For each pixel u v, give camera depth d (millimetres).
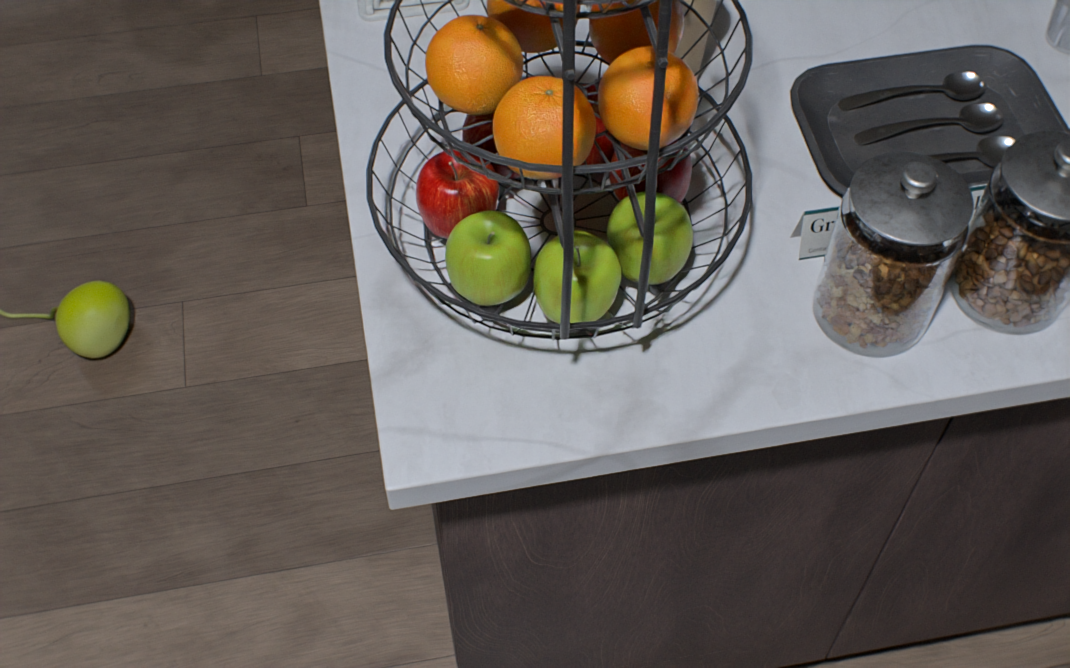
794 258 1178
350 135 1263
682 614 1500
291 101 2490
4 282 2228
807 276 1166
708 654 1633
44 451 2034
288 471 2016
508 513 1200
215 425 2064
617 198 1218
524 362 1108
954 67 1310
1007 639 1865
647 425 1073
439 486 1047
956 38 1352
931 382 1100
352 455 2034
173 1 2656
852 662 1843
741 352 1116
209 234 2295
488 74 945
